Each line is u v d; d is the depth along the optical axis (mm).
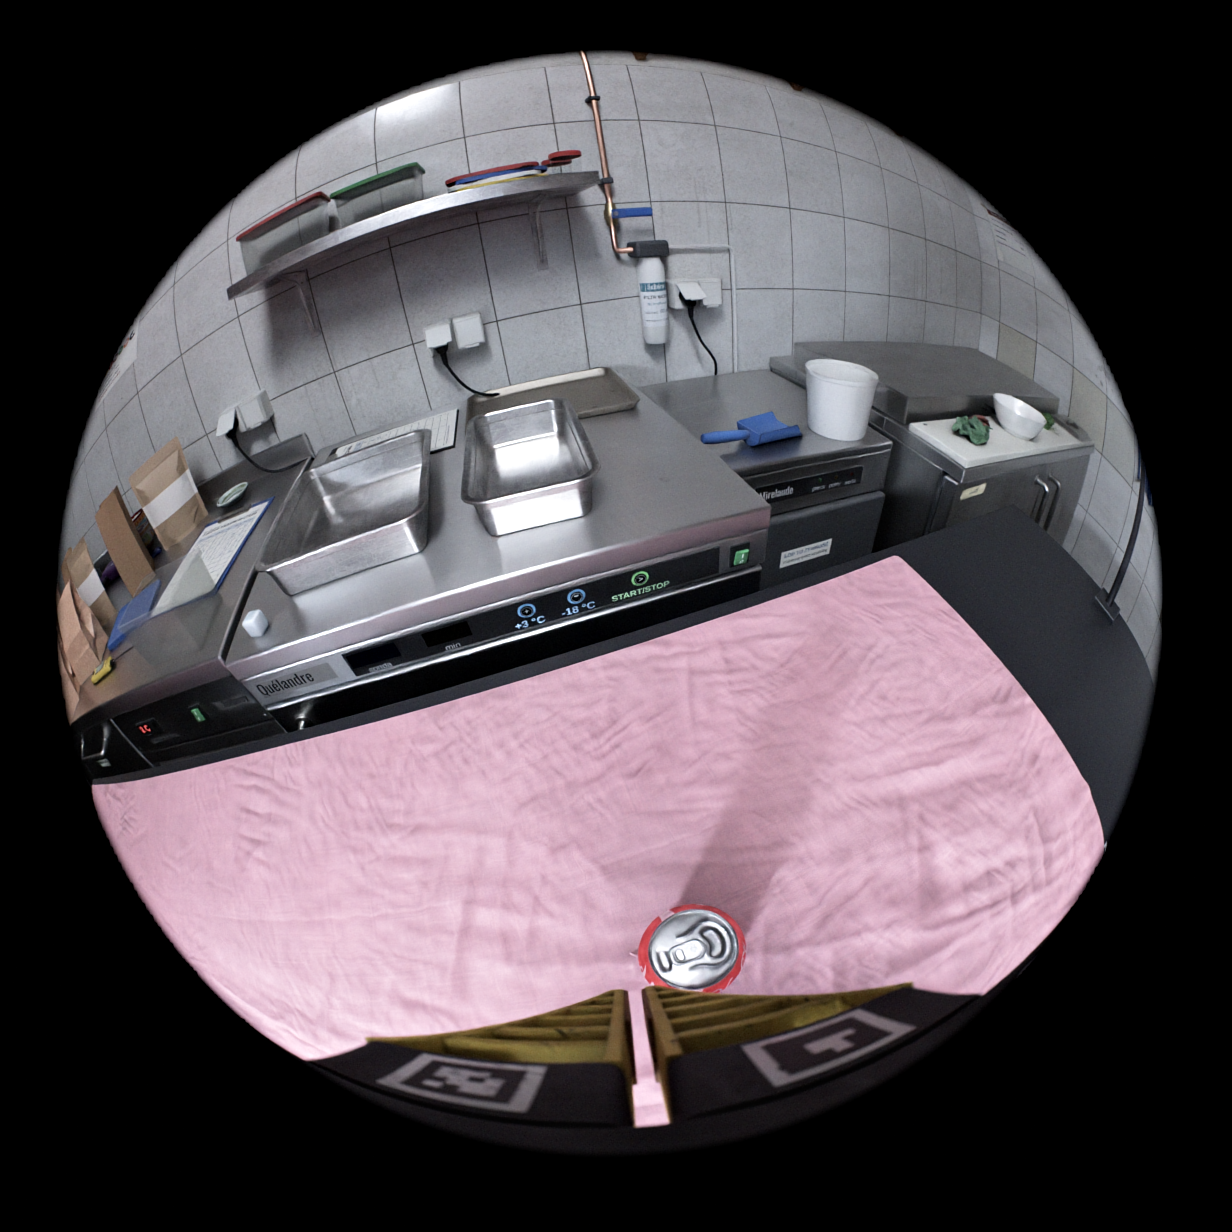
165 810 395
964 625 494
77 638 460
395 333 911
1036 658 436
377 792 431
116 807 372
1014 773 345
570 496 586
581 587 590
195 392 778
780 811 381
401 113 499
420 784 436
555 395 982
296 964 285
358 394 973
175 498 774
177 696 539
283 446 949
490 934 326
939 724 409
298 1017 236
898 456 860
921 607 526
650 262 906
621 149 738
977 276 1089
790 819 373
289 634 521
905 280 1094
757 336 1156
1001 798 332
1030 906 234
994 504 805
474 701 507
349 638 535
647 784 418
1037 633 462
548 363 1074
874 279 1083
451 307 915
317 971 284
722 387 1093
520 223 824
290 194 555
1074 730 350
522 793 423
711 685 489
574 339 1051
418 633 562
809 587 575
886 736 413
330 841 390
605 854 374
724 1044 53
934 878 301
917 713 424
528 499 573
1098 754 312
